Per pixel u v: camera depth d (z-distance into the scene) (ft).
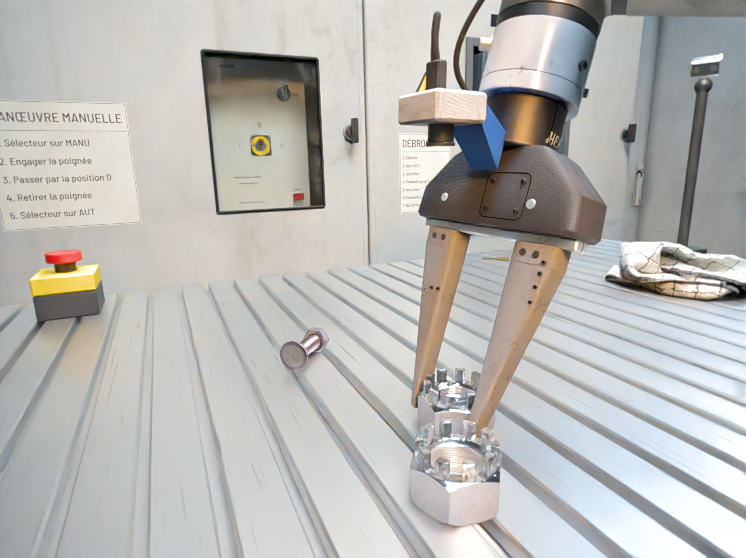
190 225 2.852
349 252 3.326
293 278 2.551
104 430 1.088
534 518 0.787
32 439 1.058
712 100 5.468
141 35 2.551
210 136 2.788
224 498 0.911
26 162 2.455
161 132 2.686
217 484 0.952
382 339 1.619
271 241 3.078
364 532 0.765
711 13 0.860
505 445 0.993
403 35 3.165
